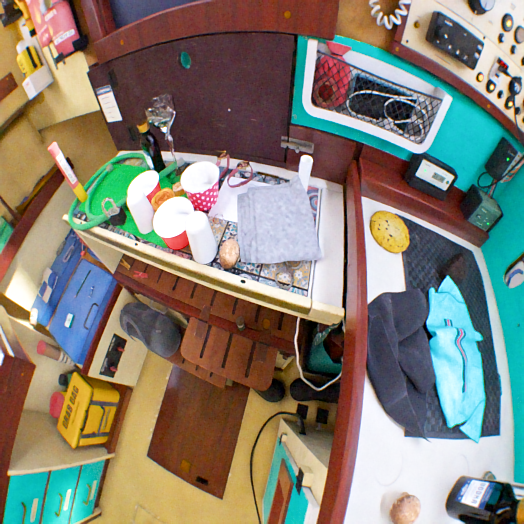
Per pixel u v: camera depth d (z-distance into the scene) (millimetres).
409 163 375
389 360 236
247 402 961
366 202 411
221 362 561
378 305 291
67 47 265
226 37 301
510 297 233
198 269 355
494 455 136
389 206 408
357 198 367
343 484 158
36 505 229
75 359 573
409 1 148
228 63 342
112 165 539
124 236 414
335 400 733
